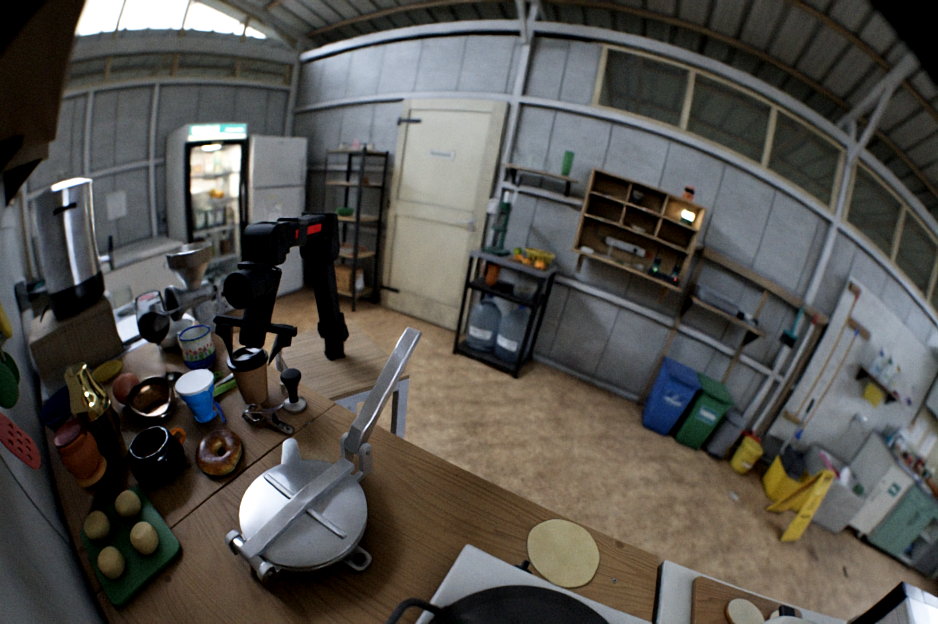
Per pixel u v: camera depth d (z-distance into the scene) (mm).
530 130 2089
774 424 2093
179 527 398
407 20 1996
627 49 1369
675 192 1841
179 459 473
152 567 322
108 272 1554
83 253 504
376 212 3052
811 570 1309
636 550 516
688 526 1644
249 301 460
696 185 1733
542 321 2848
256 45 1822
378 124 2552
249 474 519
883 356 1241
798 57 620
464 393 2397
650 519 1671
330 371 937
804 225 1383
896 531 1112
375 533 485
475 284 2518
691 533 1601
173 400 588
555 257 2531
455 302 3067
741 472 2093
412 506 539
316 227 627
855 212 1460
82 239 484
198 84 1670
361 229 3169
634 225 2069
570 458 2010
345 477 505
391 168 2698
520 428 2176
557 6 1455
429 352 2803
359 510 462
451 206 2628
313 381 885
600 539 531
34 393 443
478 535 513
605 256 2251
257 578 379
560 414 2379
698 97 1696
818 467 1743
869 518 1347
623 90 2217
